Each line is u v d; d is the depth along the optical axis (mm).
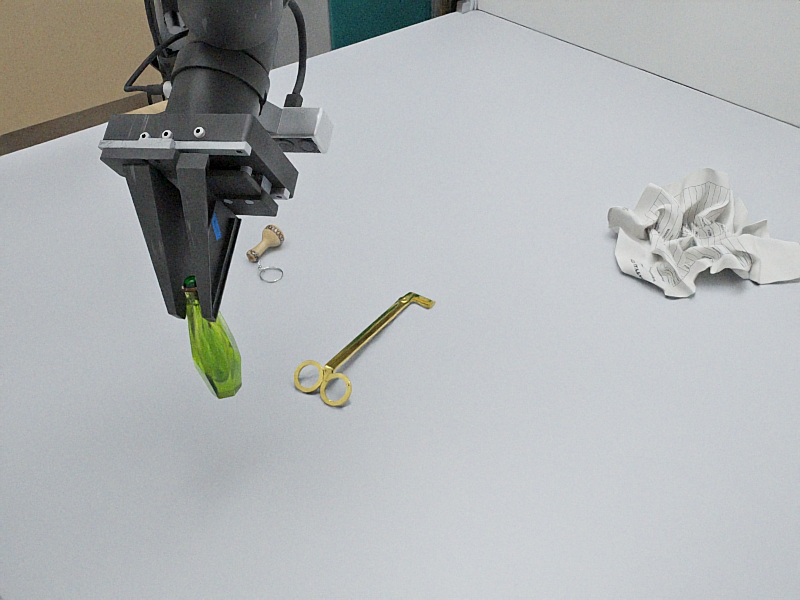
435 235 819
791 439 597
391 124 1023
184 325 707
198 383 649
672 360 667
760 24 989
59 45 2067
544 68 1167
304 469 578
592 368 660
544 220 840
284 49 2447
